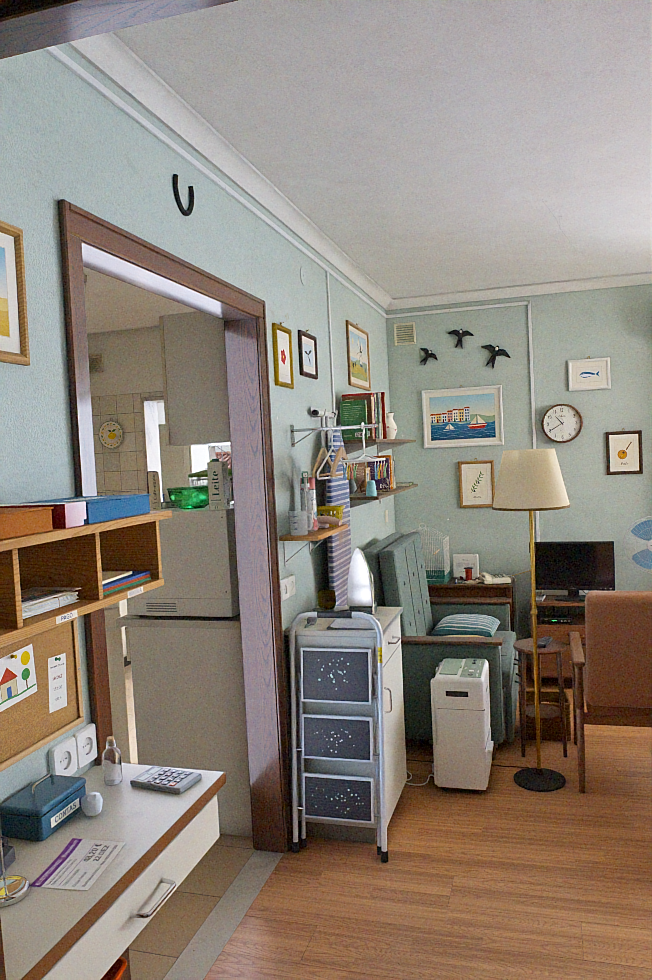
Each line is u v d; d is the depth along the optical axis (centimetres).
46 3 73.9
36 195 159.2
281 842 290.8
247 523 286.8
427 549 522.5
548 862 274.5
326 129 239.1
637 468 479.8
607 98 225.5
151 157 208.2
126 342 580.8
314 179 282.7
